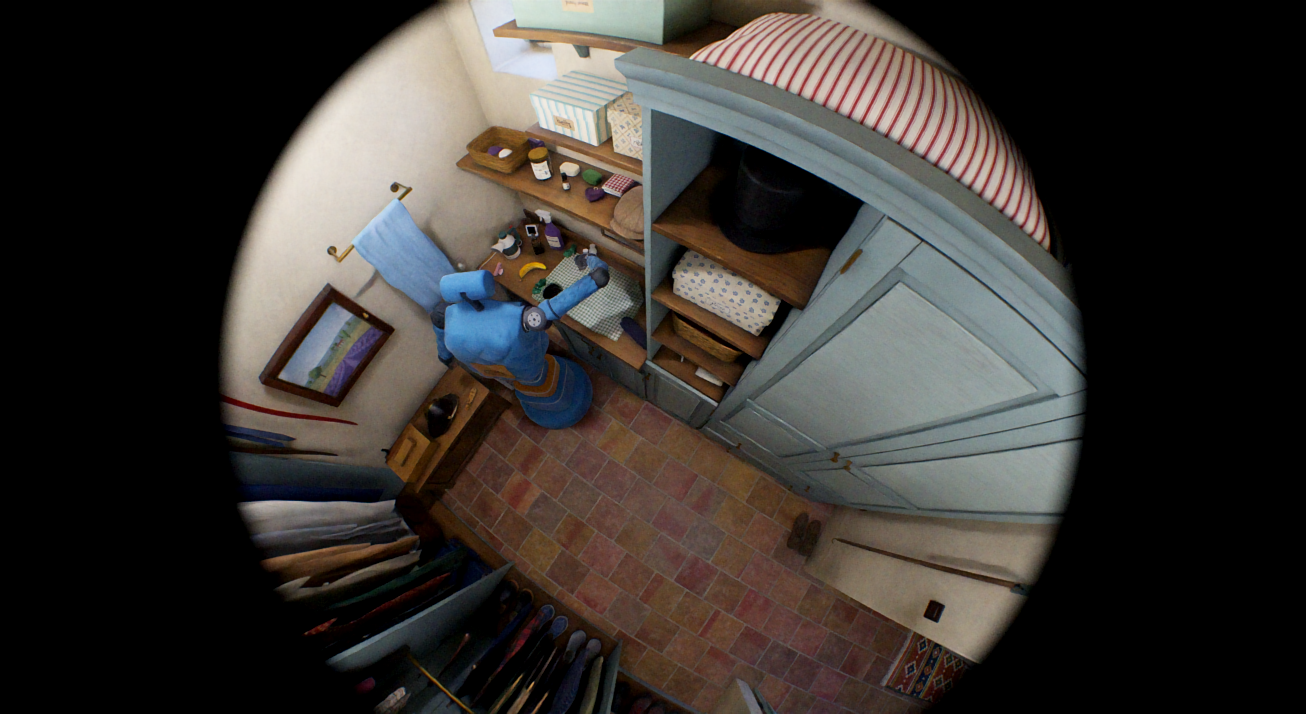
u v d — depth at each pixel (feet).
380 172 3.321
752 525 7.121
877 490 3.972
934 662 5.714
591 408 7.999
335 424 4.621
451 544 6.333
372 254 3.339
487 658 4.130
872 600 4.256
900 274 1.407
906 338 1.687
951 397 1.780
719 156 2.660
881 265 1.413
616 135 2.485
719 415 5.381
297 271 2.994
